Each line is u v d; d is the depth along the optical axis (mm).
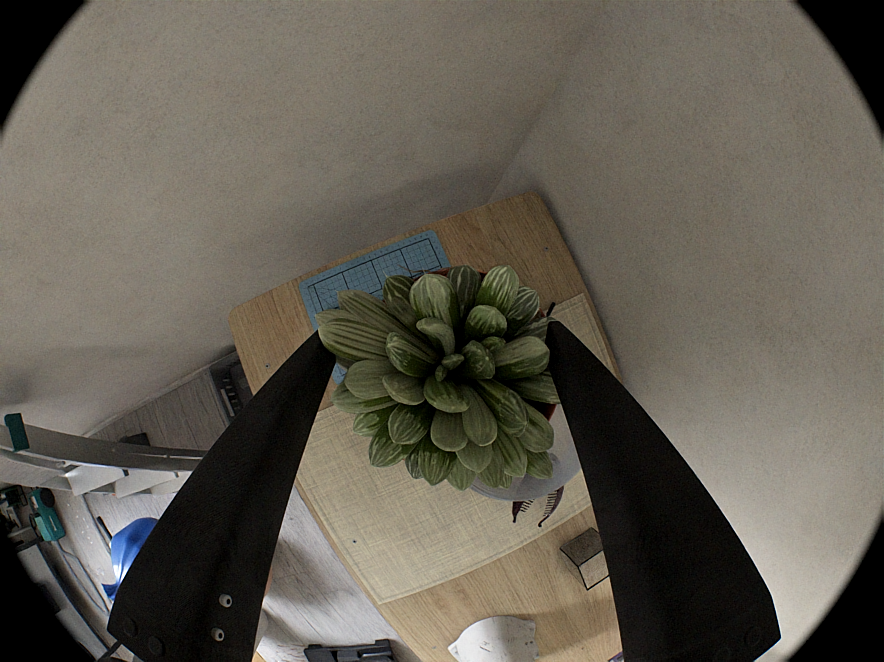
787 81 104
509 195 720
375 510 474
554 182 545
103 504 962
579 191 494
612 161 393
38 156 91
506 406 107
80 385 529
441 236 538
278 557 1122
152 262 373
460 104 393
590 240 526
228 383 1140
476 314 111
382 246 523
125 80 118
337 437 481
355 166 447
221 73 184
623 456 63
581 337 551
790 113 122
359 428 123
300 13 167
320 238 629
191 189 301
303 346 108
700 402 392
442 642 453
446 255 536
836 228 125
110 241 268
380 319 125
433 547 478
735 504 332
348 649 1041
